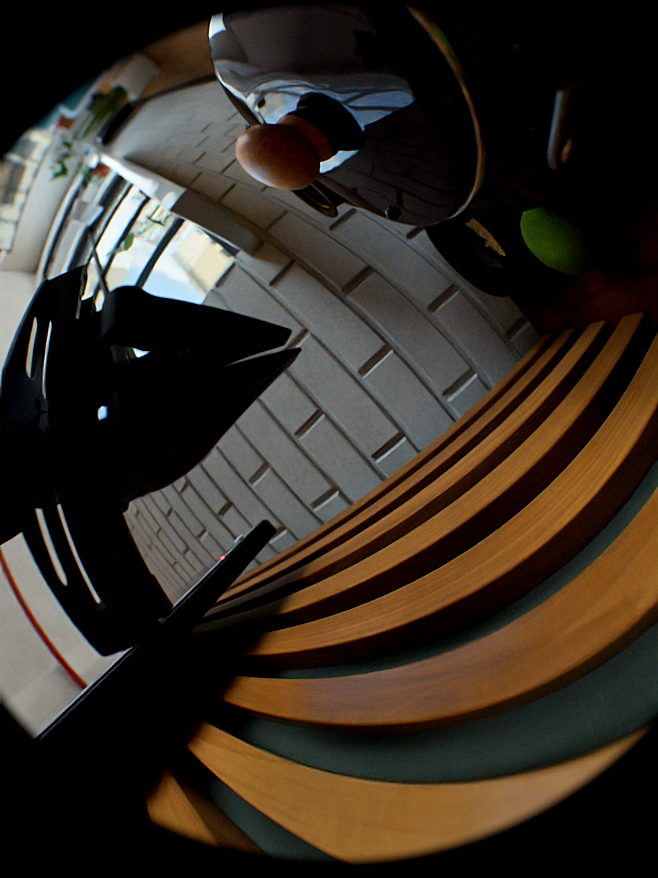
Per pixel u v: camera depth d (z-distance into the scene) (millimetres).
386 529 218
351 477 427
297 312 399
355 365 387
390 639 103
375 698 60
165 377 87
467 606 87
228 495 511
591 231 54
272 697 85
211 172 358
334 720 55
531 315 252
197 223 232
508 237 133
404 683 61
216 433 89
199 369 95
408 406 379
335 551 260
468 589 89
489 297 307
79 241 687
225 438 481
